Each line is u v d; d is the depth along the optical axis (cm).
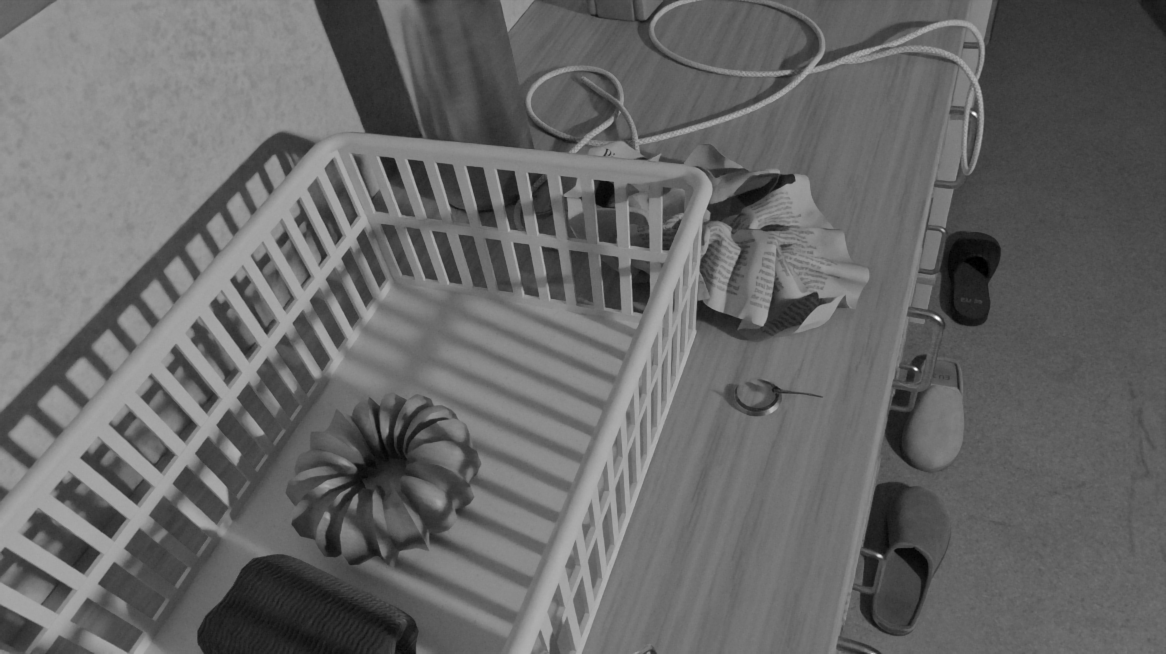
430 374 49.2
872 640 130.9
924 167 55.4
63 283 41.0
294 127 53.5
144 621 39.9
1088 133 201.9
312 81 54.2
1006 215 187.7
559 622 32.4
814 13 70.2
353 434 42.8
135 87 42.6
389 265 54.1
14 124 37.4
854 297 48.5
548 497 42.5
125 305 44.5
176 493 40.9
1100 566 133.3
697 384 46.3
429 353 50.4
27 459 41.0
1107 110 206.5
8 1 34.4
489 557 40.8
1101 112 206.3
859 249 51.3
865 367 45.4
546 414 46.0
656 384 41.2
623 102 65.6
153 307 46.2
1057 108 209.8
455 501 40.9
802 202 53.9
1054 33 231.3
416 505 39.7
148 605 42.1
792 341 47.3
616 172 42.6
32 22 37.3
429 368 49.6
